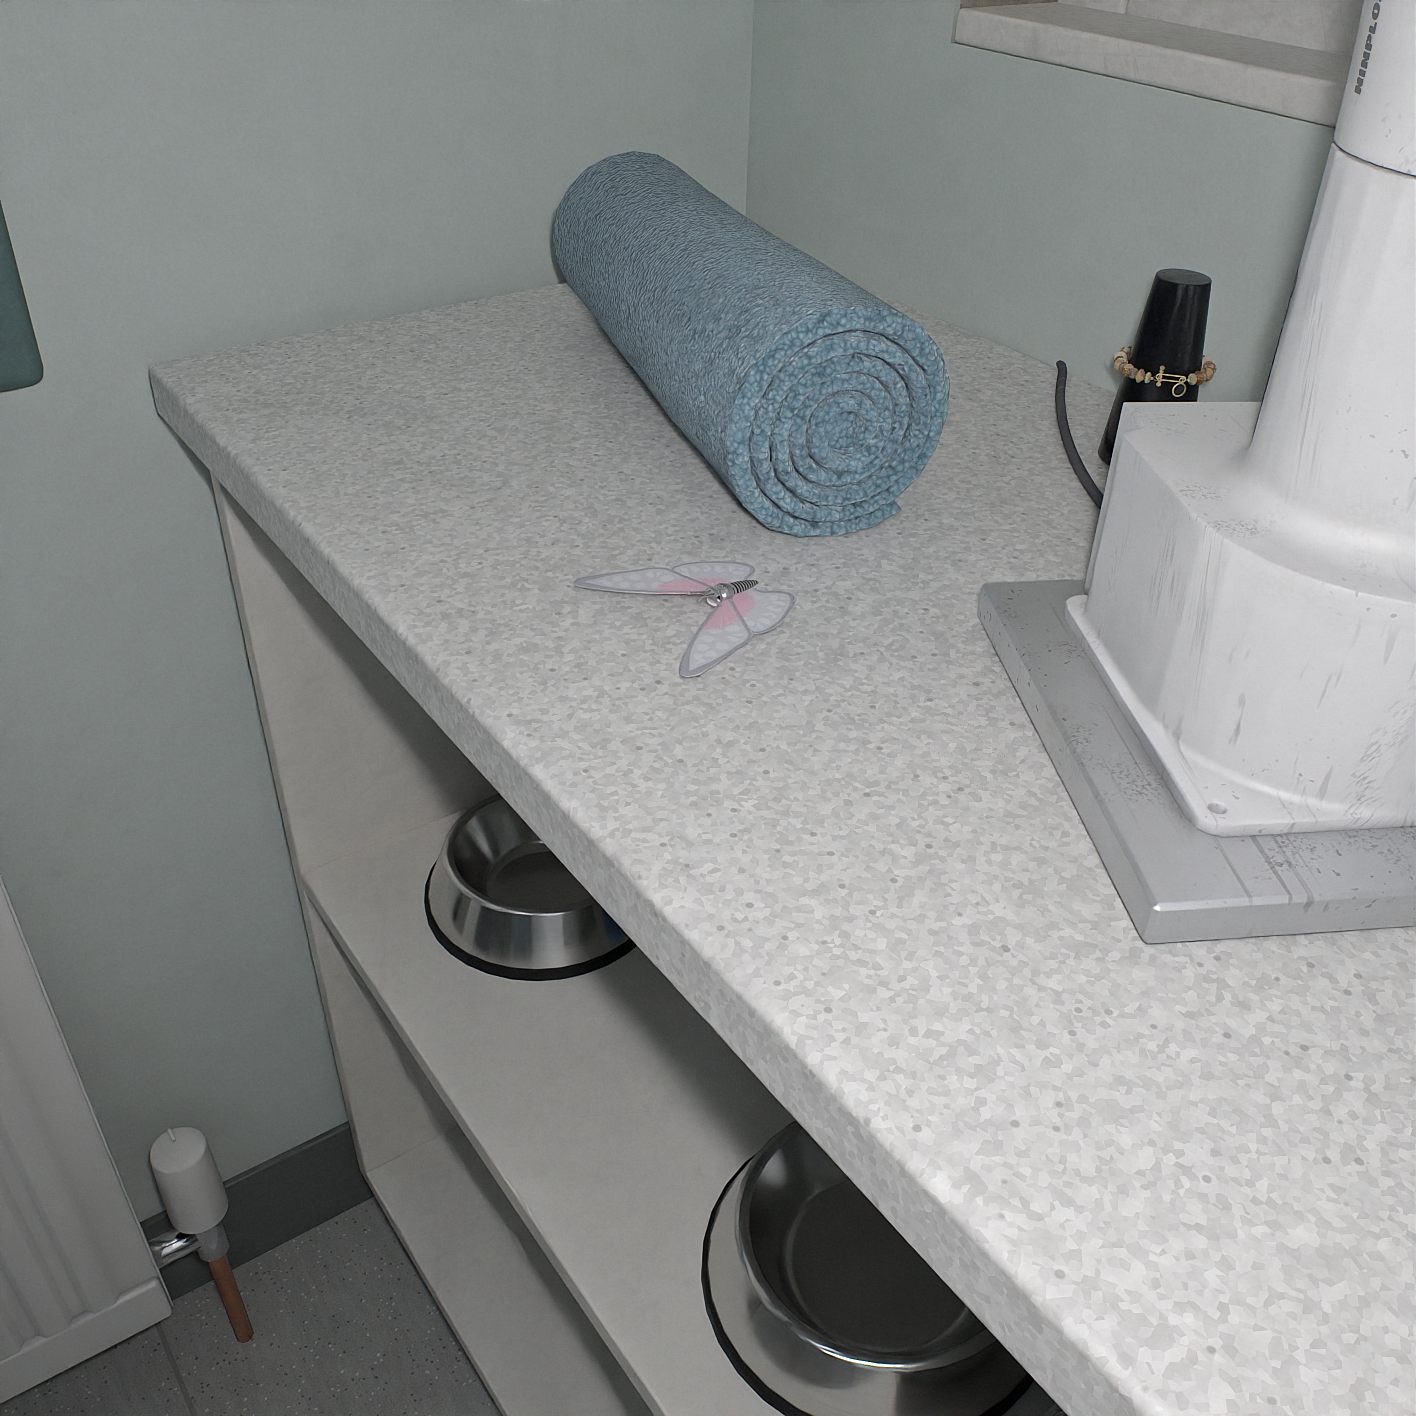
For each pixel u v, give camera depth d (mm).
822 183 835
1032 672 445
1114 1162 305
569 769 422
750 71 856
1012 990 349
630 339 619
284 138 707
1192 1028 339
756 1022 346
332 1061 1081
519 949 820
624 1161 720
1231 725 385
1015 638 462
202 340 735
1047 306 720
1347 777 373
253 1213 1106
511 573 523
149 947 917
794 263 547
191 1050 986
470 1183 1095
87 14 623
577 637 486
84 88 638
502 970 824
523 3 746
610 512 569
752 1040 352
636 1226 688
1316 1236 290
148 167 674
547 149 800
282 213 726
